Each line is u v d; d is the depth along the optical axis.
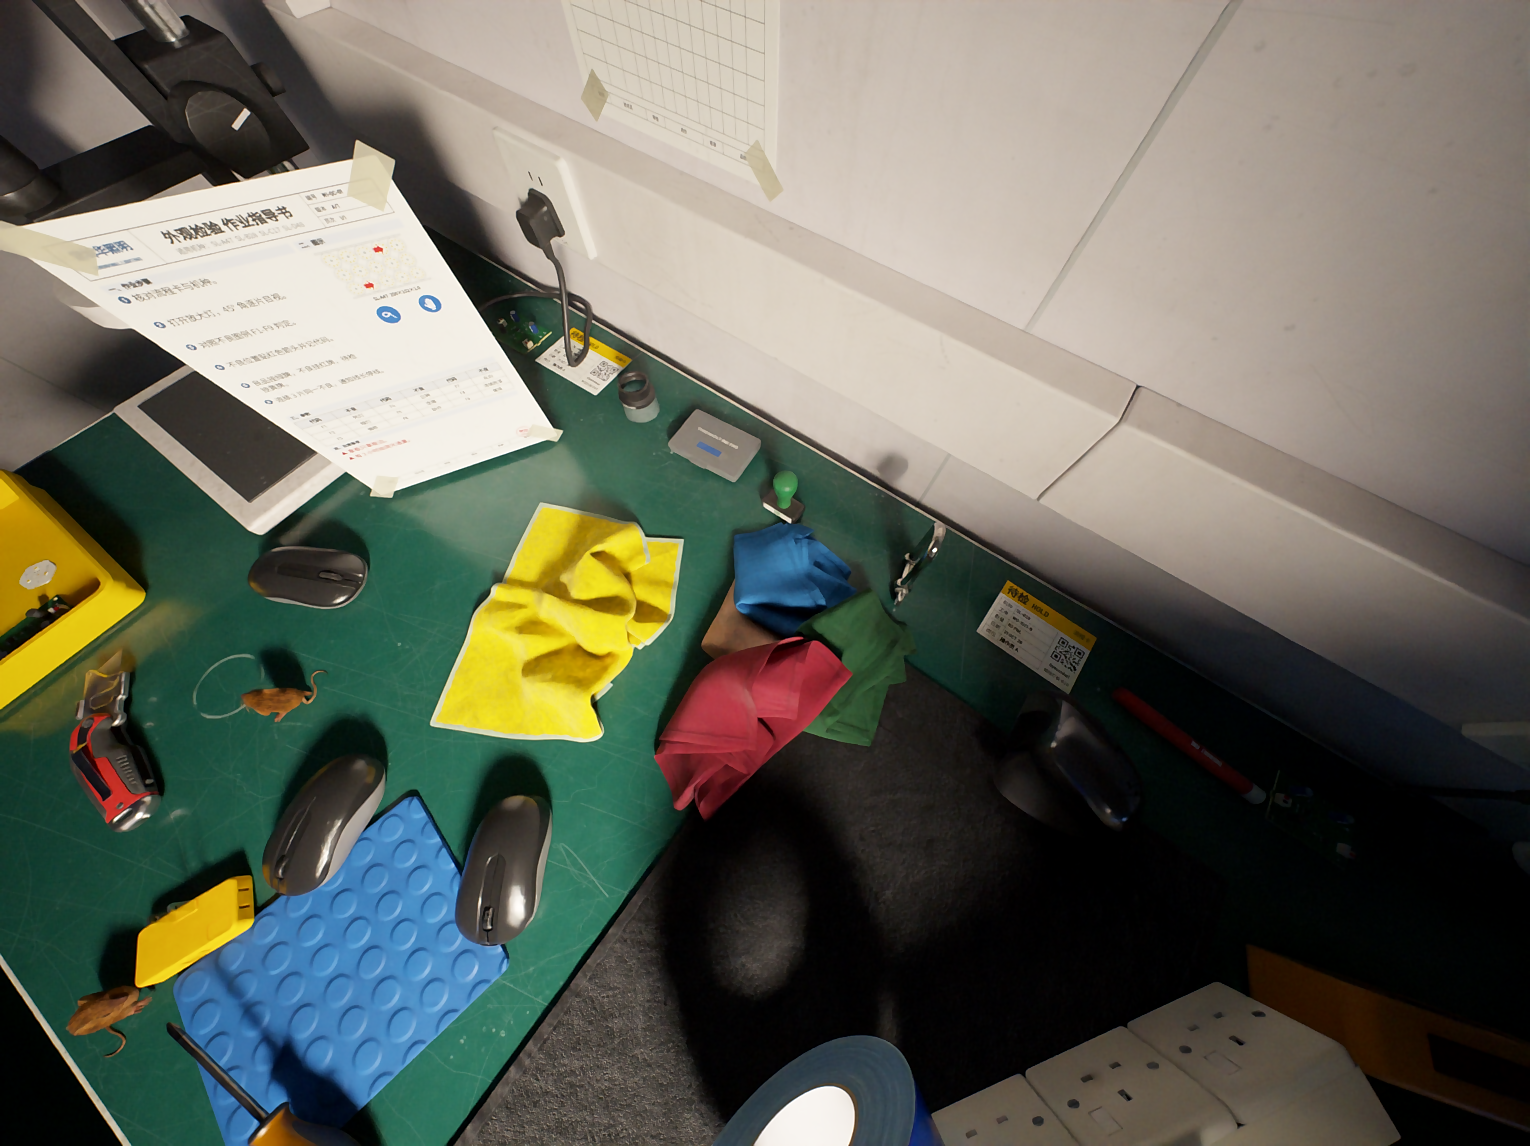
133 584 0.440
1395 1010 0.287
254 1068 0.317
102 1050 0.322
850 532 0.498
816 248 0.344
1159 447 0.286
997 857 0.380
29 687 0.412
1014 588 0.477
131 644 0.430
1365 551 0.263
